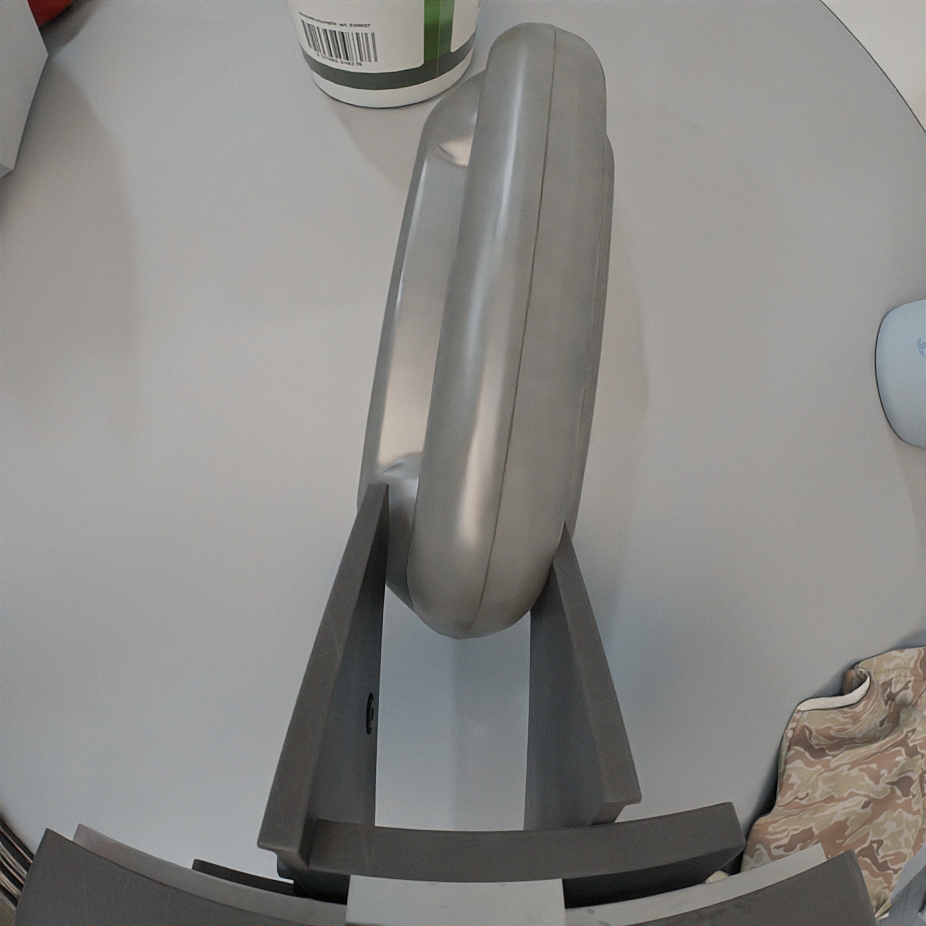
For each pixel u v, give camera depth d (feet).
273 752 0.538
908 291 0.565
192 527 0.522
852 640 0.582
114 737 0.525
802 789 0.515
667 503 0.550
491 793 0.556
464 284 0.261
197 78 0.491
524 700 0.552
